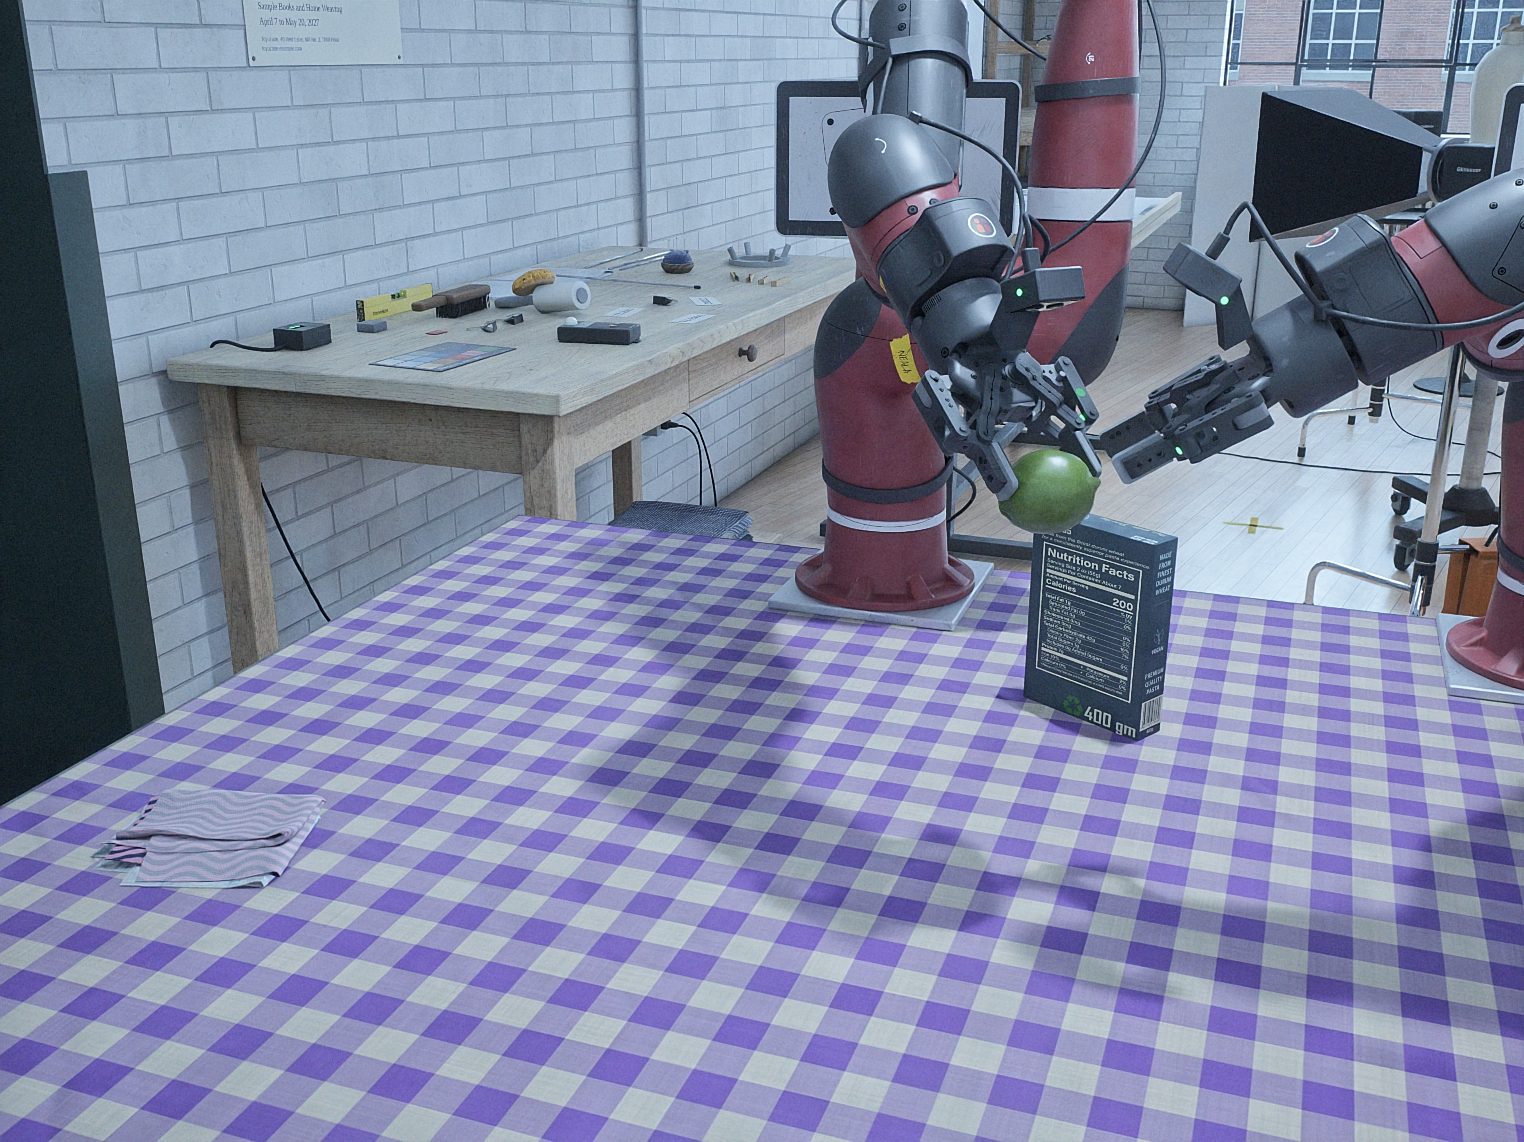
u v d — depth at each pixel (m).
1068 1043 0.961
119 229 2.345
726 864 1.172
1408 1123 0.890
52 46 2.185
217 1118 0.893
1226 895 1.130
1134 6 1.437
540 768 1.328
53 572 2.445
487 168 3.312
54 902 1.119
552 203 3.599
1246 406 0.987
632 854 1.186
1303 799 1.274
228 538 2.535
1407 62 7.768
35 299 2.279
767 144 4.851
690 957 1.052
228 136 2.545
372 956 1.053
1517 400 1.406
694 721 1.421
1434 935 1.079
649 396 2.564
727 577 1.808
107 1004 1.000
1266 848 1.196
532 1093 0.915
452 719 1.425
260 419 2.458
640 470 3.960
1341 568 3.740
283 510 2.798
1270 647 1.598
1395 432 5.713
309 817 1.207
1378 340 0.993
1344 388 1.018
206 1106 0.903
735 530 3.627
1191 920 1.097
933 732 1.398
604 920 1.096
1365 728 1.408
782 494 4.911
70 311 2.266
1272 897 1.127
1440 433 3.442
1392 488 4.984
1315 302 0.994
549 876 1.155
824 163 1.592
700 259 3.580
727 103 4.509
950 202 1.109
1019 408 1.104
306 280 2.781
